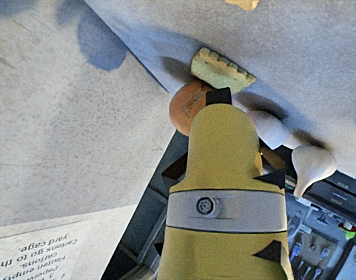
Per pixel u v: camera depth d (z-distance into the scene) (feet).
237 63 0.442
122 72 0.804
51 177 0.688
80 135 0.749
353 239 4.538
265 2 0.228
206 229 0.242
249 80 0.461
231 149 0.295
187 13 0.343
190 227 0.258
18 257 0.642
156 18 0.408
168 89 1.034
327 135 0.513
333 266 4.581
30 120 0.526
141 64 0.885
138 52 0.686
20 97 0.468
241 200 0.247
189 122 0.633
